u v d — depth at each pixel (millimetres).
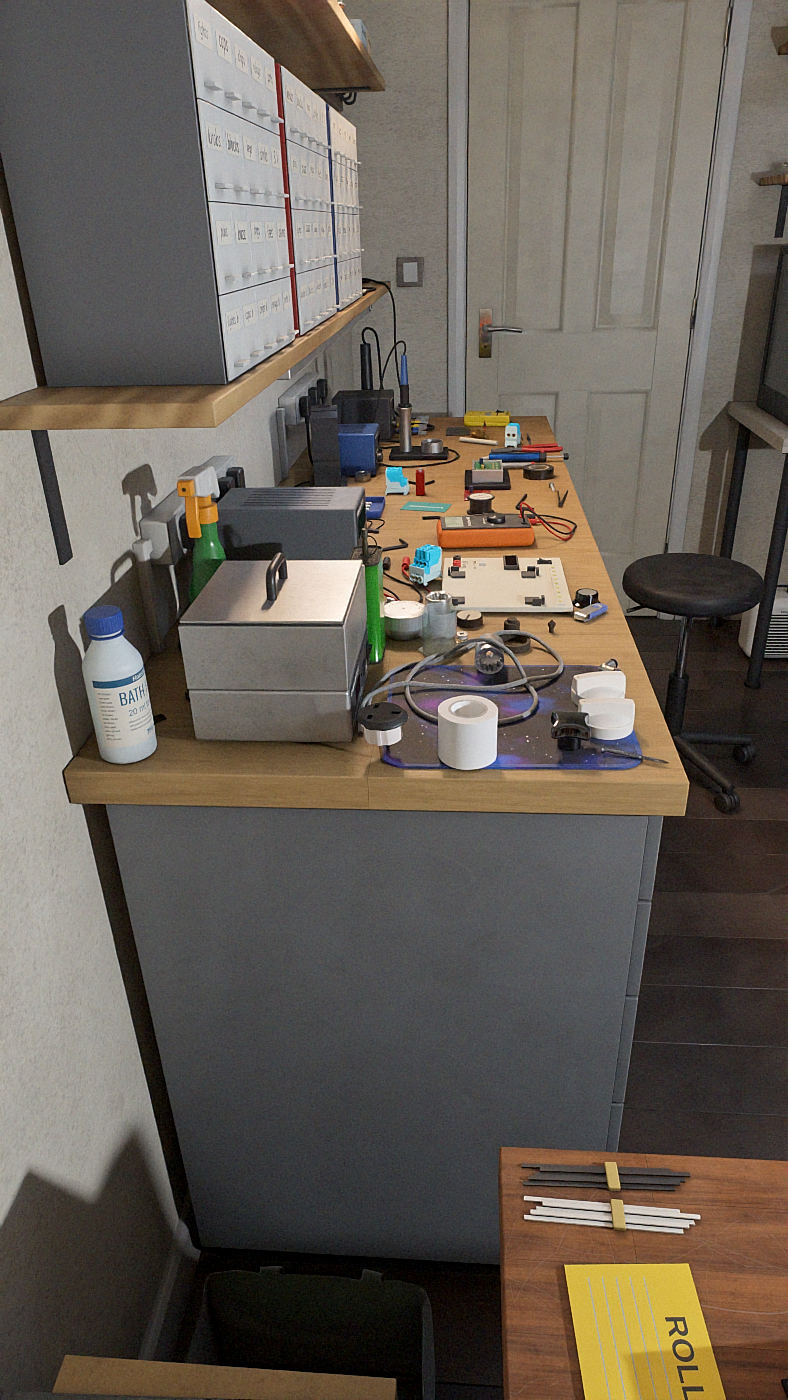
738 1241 561
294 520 1148
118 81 693
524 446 2037
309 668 853
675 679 2281
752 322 2846
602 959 949
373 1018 1016
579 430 3045
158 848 923
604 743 882
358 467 1850
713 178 2662
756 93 2566
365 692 999
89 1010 942
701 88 2572
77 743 906
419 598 1247
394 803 856
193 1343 1025
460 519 1459
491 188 2728
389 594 1264
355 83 1948
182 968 1002
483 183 2724
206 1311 1109
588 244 2780
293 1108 1100
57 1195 872
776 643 2941
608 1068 1025
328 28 1407
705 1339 510
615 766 844
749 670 2808
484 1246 1204
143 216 736
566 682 1001
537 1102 1061
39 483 819
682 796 828
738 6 2467
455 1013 1002
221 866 928
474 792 843
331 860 914
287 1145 1135
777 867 2043
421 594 1249
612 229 2761
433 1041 1026
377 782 846
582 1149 1095
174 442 1193
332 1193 1174
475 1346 1187
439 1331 1204
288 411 1839
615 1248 559
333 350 2568
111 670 828
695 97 2583
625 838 873
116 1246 1023
